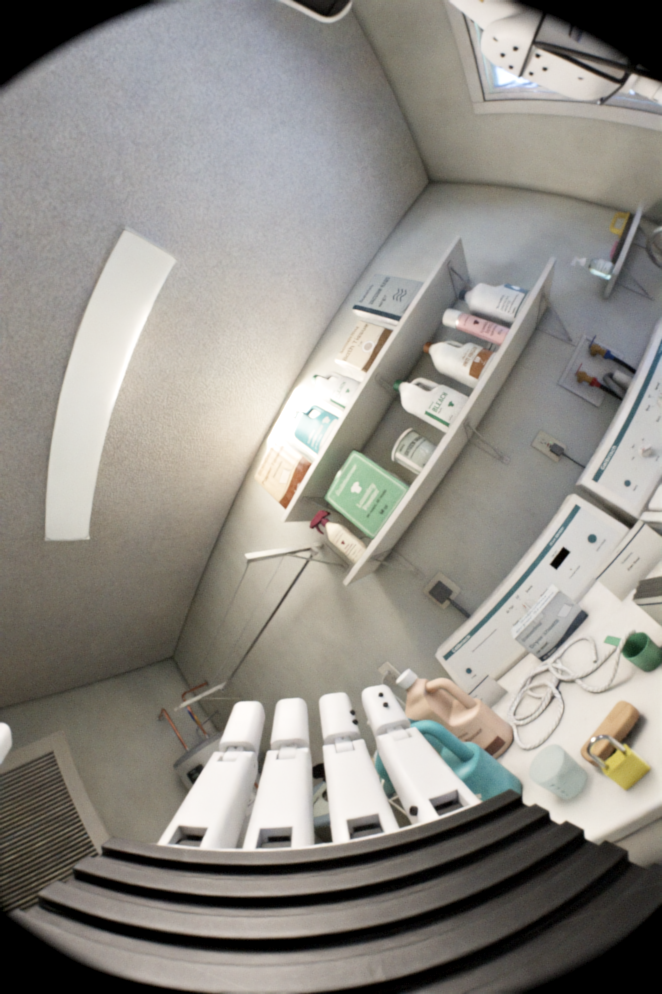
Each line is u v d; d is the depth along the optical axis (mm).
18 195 221
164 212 517
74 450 729
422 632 980
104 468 912
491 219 818
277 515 1411
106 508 1008
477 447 908
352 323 1214
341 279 1148
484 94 362
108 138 262
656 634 236
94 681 1490
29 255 342
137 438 960
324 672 1215
